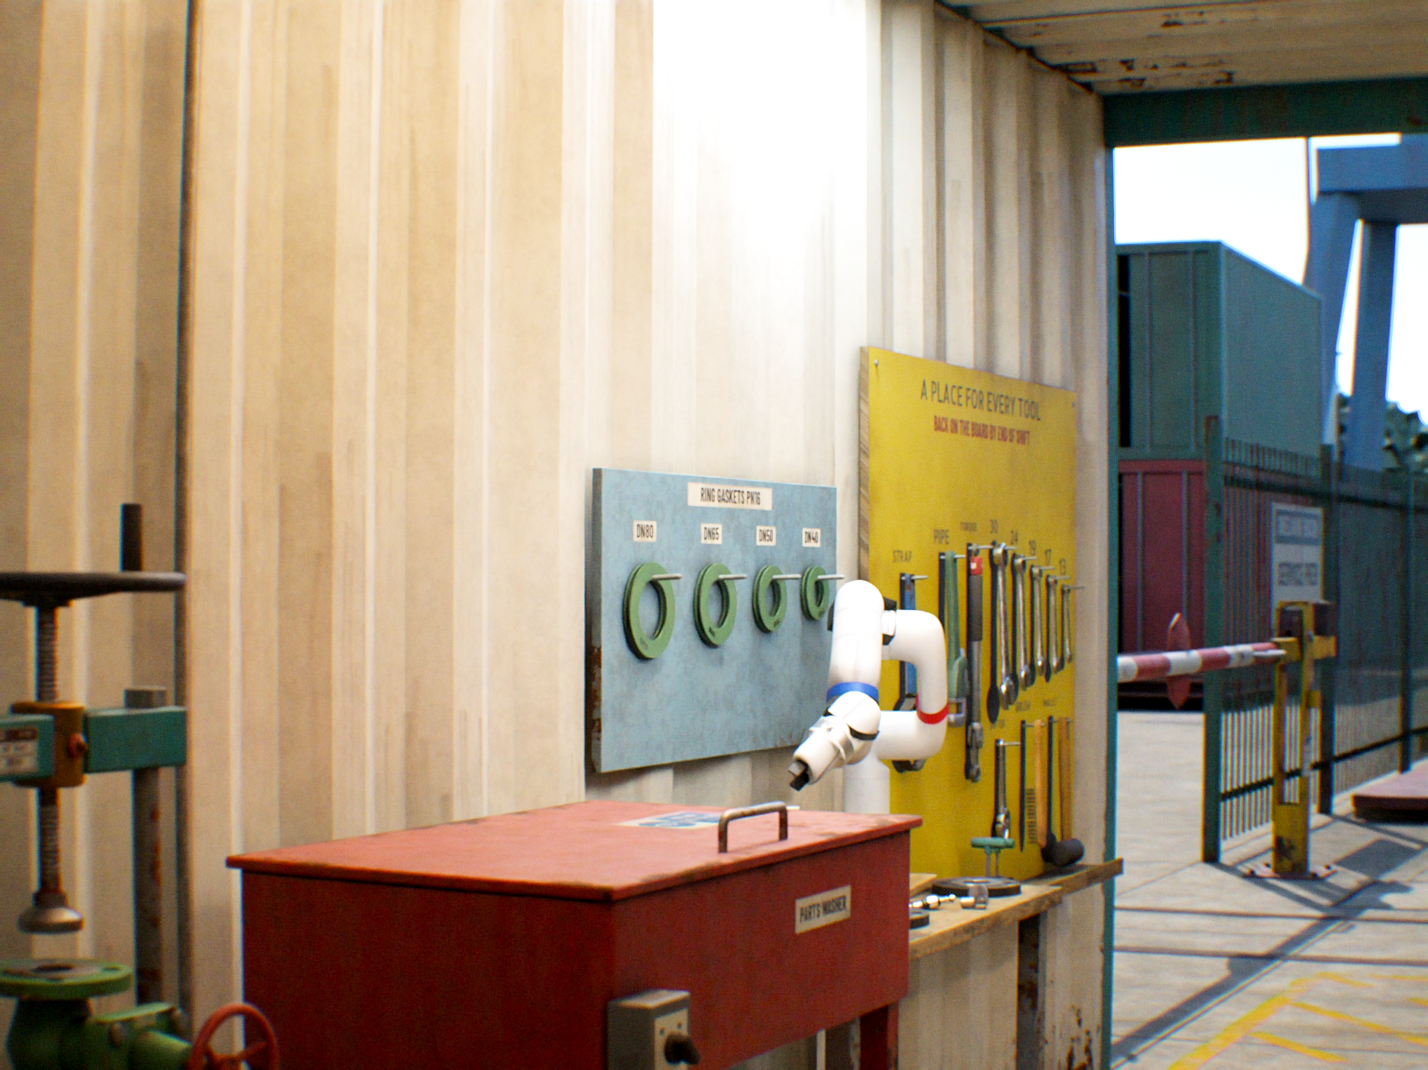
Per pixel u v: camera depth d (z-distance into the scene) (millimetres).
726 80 3976
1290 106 5567
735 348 3993
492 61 3371
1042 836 5144
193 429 2747
